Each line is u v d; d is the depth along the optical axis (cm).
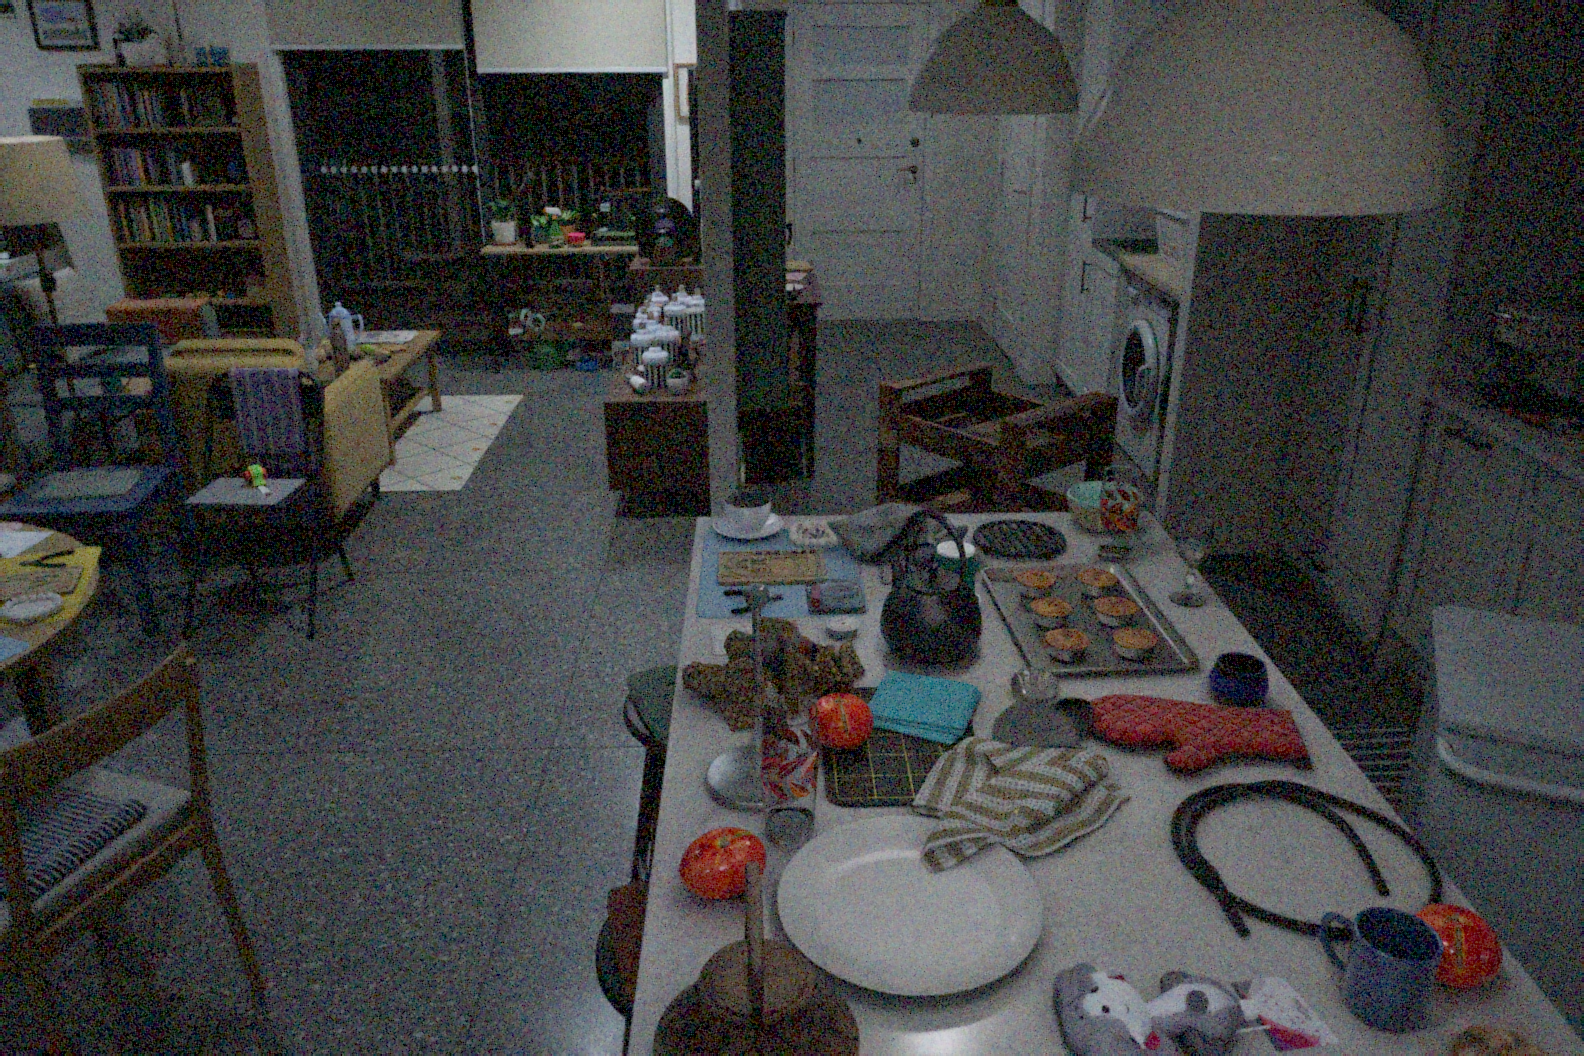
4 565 264.6
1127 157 74.3
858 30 758.1
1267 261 412.4
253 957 246.0
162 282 711.5
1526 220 322.9
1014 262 713.7
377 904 271.9
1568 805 164.9
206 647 386.8
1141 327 521.9
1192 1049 115.4
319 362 555.0
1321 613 407.4
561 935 262.4
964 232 805.8
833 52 762.6
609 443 477.3
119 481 397.9
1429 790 174.1
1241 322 420.2
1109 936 132.1
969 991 124.6
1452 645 184.5
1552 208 321.9
